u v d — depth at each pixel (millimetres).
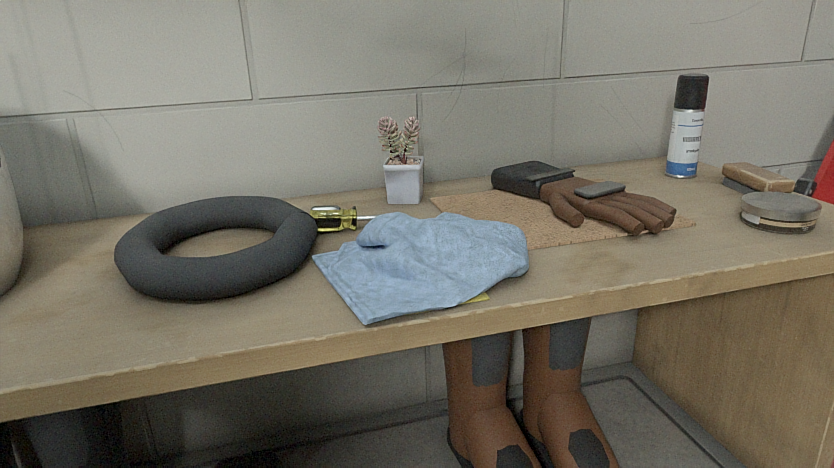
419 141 927
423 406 1106
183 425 989
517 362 1136
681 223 724
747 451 926
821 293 762
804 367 802
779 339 837
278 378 1007
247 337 509
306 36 828
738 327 911
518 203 820
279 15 809
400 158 844
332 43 840
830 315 753
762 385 879
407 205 840
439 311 541
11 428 911
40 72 757
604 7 932
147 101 802
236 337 509
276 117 855
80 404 468
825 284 755
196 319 543
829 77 1100
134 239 626
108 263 677
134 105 799
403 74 883
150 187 842
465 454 934
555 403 913
